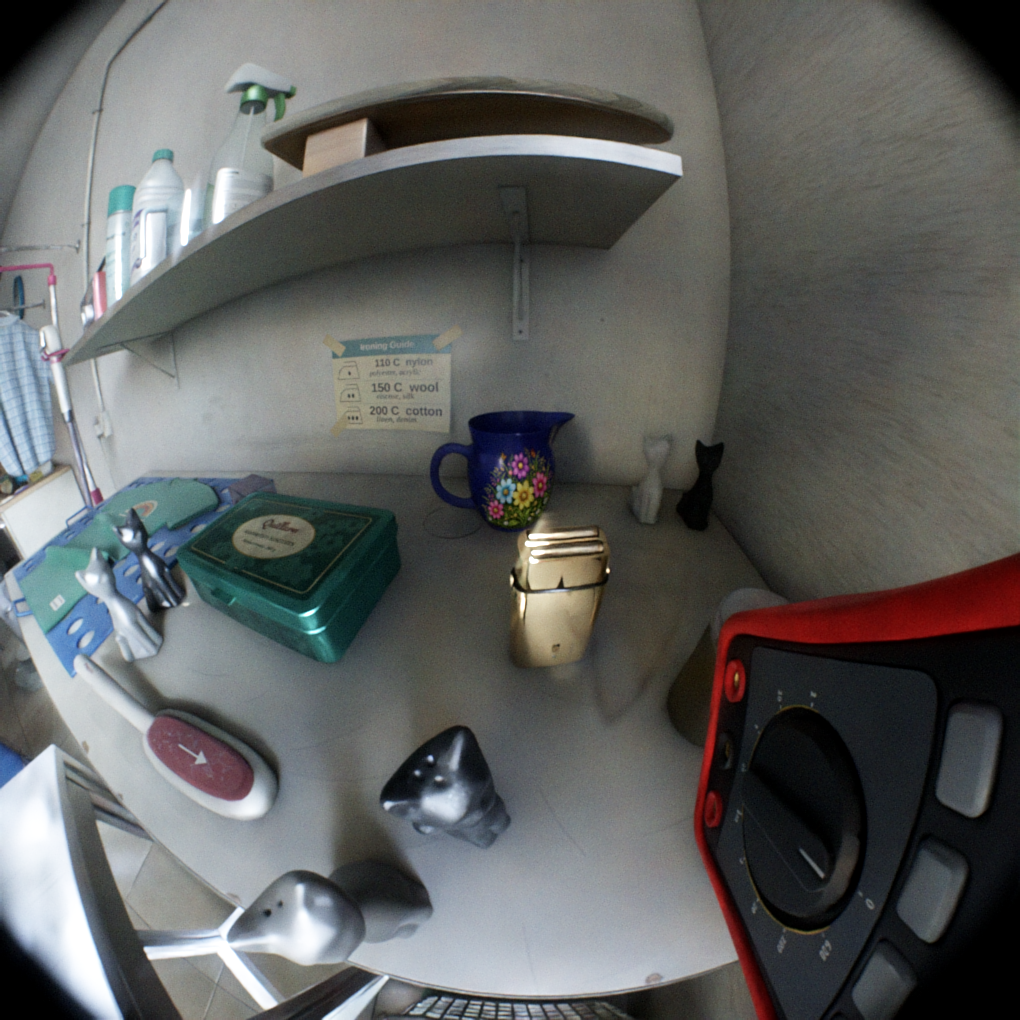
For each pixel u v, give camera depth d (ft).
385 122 0.506
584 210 0.746
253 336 1.447
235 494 1.205
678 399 1.453
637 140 0.578
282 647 0.727
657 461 1.210
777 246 0.718
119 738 0.292
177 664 0.568
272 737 0.492
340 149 0.508
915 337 0.285
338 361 1.505
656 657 0.745
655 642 0.789
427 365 1.492
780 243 0.695
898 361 0.359
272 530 0.876
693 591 0.952
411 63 0.631
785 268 0.721
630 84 0.645
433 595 0.965
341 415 1.646
